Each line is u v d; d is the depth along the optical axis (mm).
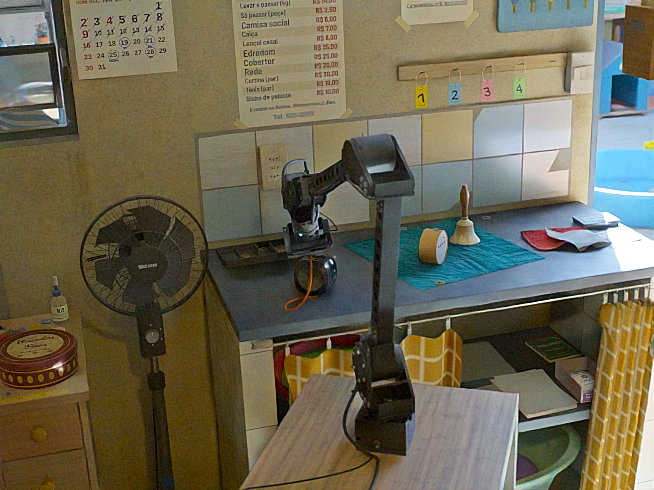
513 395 1961
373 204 2771
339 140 2678
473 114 2767
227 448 2699
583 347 2883
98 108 2470
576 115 2868
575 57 2765
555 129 2857
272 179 2627
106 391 2732
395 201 1618
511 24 2698
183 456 2869
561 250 2561
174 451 2855
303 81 2596
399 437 1758
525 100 2801
